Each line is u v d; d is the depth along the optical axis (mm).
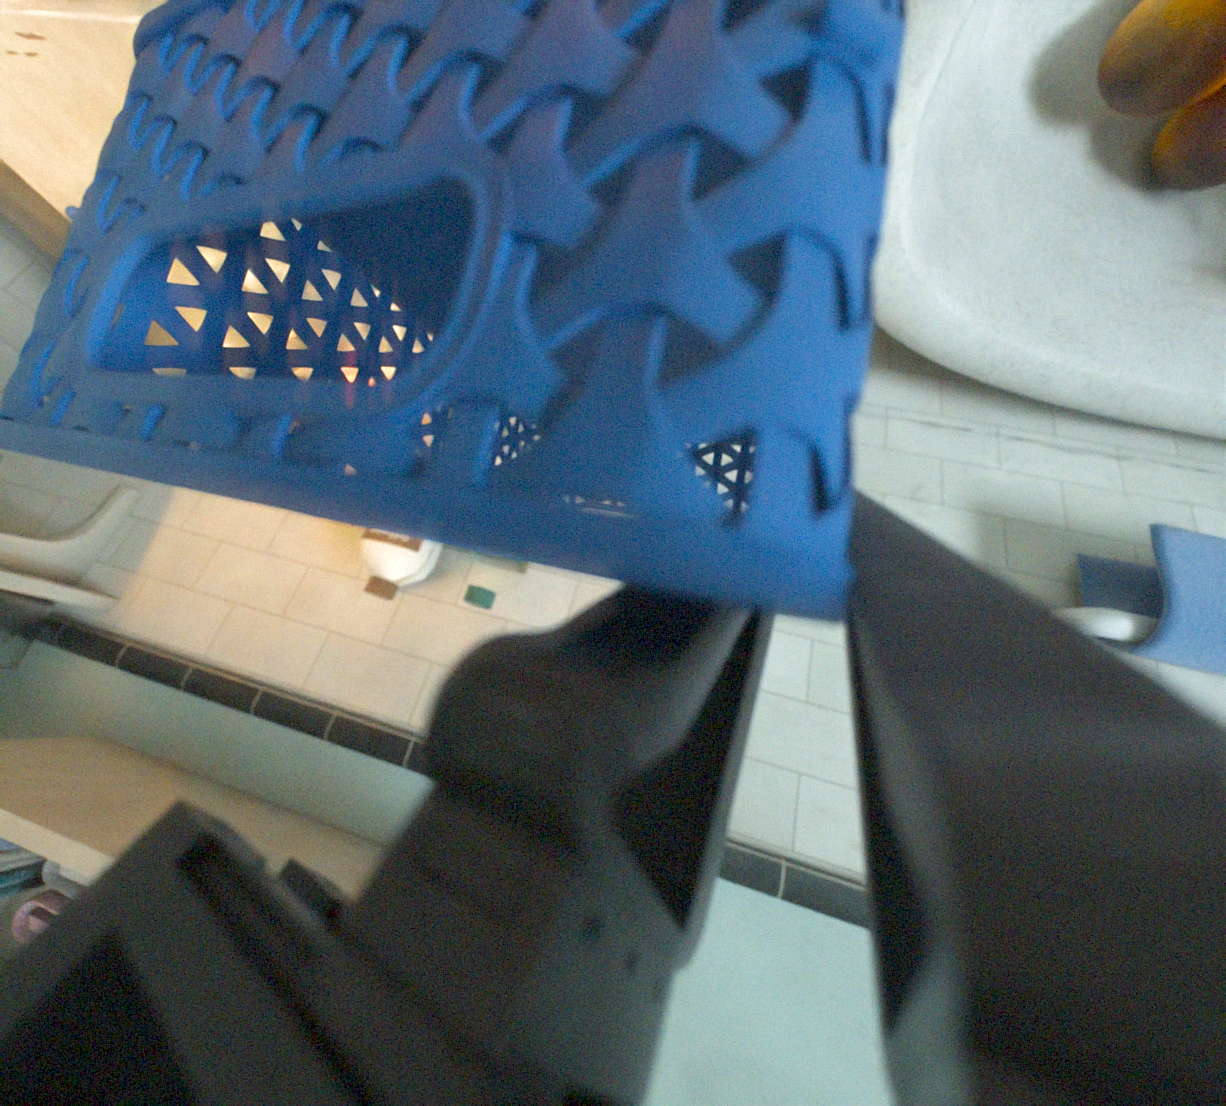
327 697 536
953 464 605
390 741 499
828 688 506
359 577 594
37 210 658
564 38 54
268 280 154
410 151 61
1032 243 559
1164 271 560
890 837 52
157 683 555
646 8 51
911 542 55
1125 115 573
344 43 74
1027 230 562
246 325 151
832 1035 395
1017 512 573
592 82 52
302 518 635
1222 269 558
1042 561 547
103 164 101
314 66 75
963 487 591
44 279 788
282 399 61
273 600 589
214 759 517
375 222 152
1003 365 533
